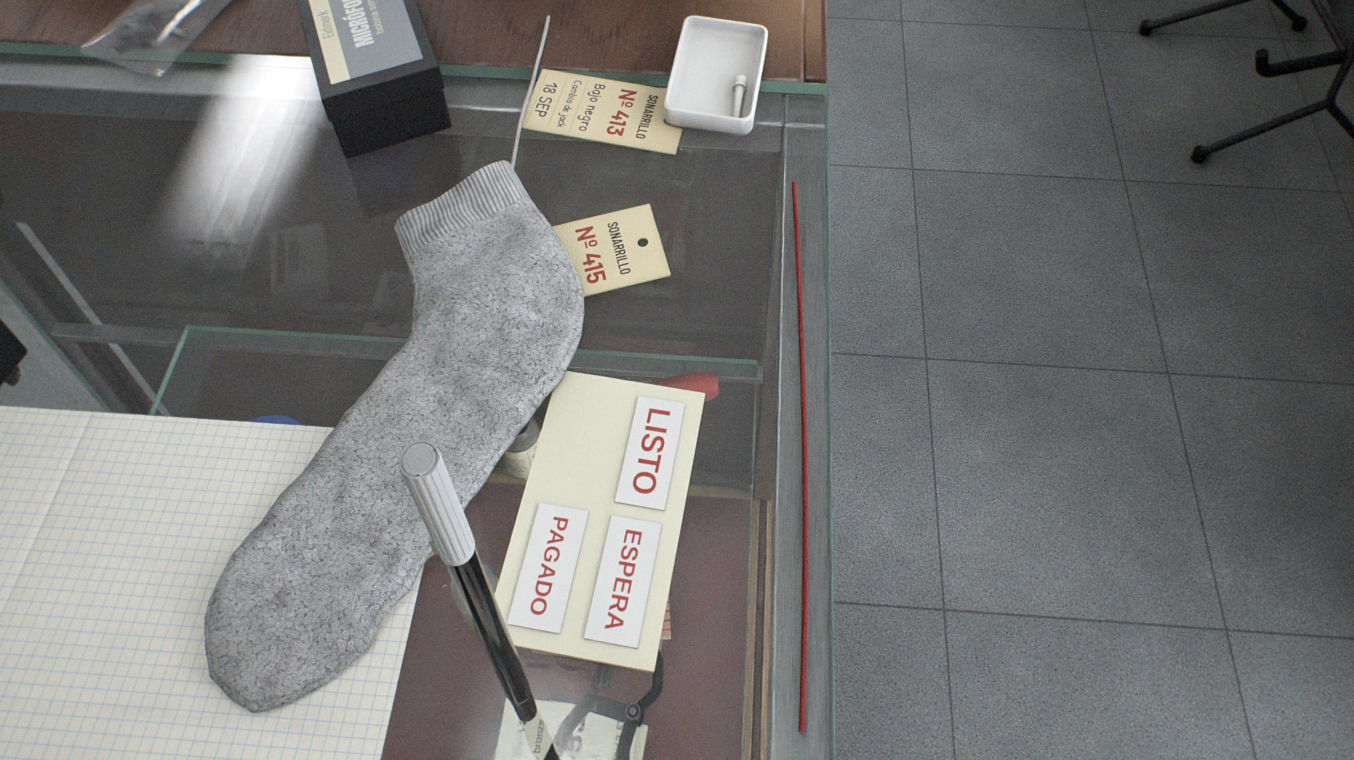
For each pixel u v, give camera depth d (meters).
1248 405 1.579
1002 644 1.372
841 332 1.654
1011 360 1.624
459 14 0.595
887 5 2.109
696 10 0.597
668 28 0.588
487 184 0.492
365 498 0.414
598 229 0.501
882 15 2.091
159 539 0.413
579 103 0.552
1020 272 1.722
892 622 1.388
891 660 1.360
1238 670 1.353
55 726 0.373
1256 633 1.381
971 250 1.749
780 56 0.575
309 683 0.377
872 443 1.541
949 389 1.594
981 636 1.378
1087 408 1.575
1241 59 2.018
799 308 0.475
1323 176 1.845
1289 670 1.353
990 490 1.498
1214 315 1.673
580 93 0.556
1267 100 1.954
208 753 0.368
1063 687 1.340
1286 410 1.574
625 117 0.546
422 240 0.482
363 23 0.526
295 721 0.374
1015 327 1.660
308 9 0.533
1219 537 1.458
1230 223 1.783
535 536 0.411
